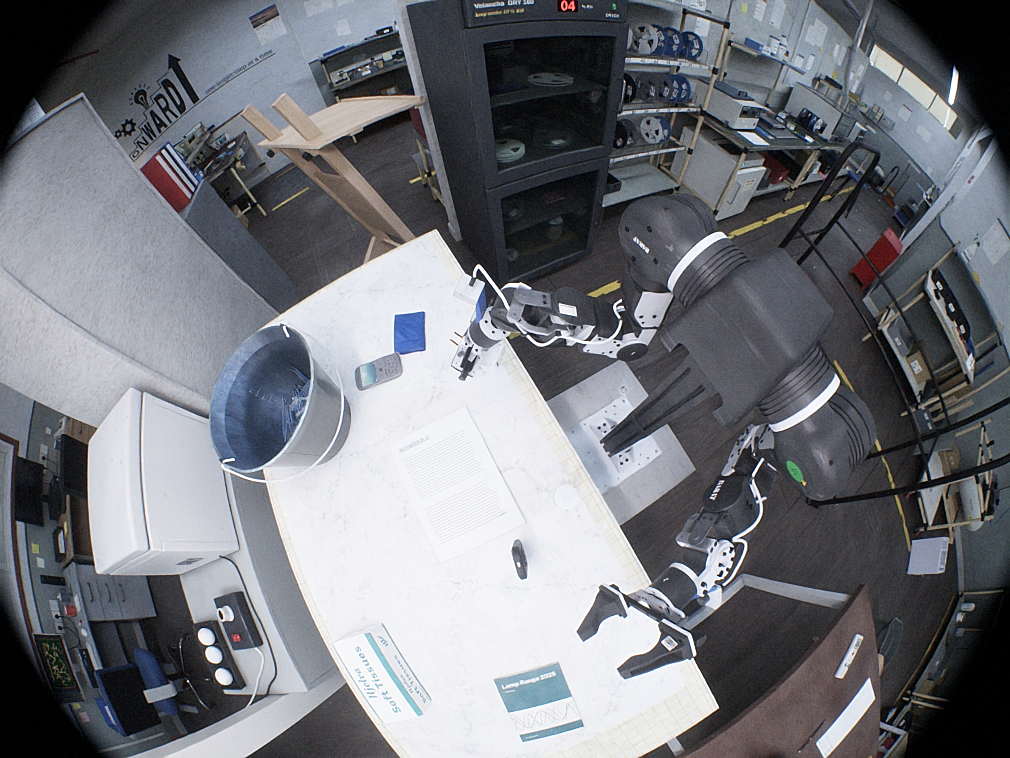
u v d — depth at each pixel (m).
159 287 0.624
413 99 0.916
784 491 1.195
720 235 0.272
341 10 1.508
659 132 1.377
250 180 2.695
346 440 0.727
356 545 0.632
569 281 1.734
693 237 0.280
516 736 0.432
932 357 0.960
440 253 0.923
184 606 1.107
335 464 0.707
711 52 1.072
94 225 0.315
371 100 0.987
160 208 0.635
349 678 0.500
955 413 0.737
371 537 0.638
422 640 0.544
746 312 0.226
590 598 0.559
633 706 0.438
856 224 1.938
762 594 1.019
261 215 2.425
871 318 1.497
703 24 0.865
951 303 0.607
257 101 1.938
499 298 0.453
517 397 0.736
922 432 1.039
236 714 0.315
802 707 0.301
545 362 1.562
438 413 0.736
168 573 0.524
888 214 2.105
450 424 0.711
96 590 0.600
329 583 0.597
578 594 0.565
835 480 0.184
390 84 2.628
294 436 0.490
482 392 0.747
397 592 0.589
